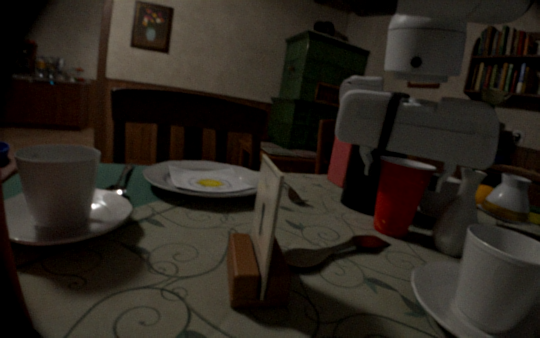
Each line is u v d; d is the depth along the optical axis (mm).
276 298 203
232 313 190
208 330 170
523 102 1732
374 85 340
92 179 242
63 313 152
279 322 189
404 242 367
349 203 474
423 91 2540
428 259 326
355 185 463
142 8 2595
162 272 220
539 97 1486
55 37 4249
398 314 216
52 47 4278
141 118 610
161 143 651
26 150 225
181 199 385
